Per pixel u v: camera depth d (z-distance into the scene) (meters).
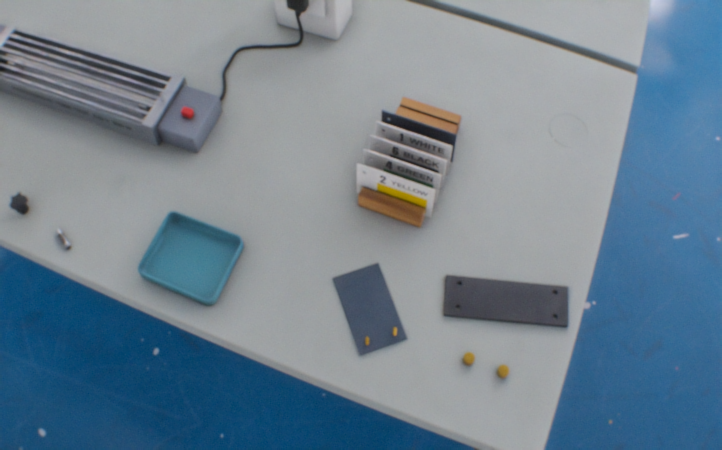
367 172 1.064
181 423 1.817
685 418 1.791
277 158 1.154
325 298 1.041
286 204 1.114
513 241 1.078
